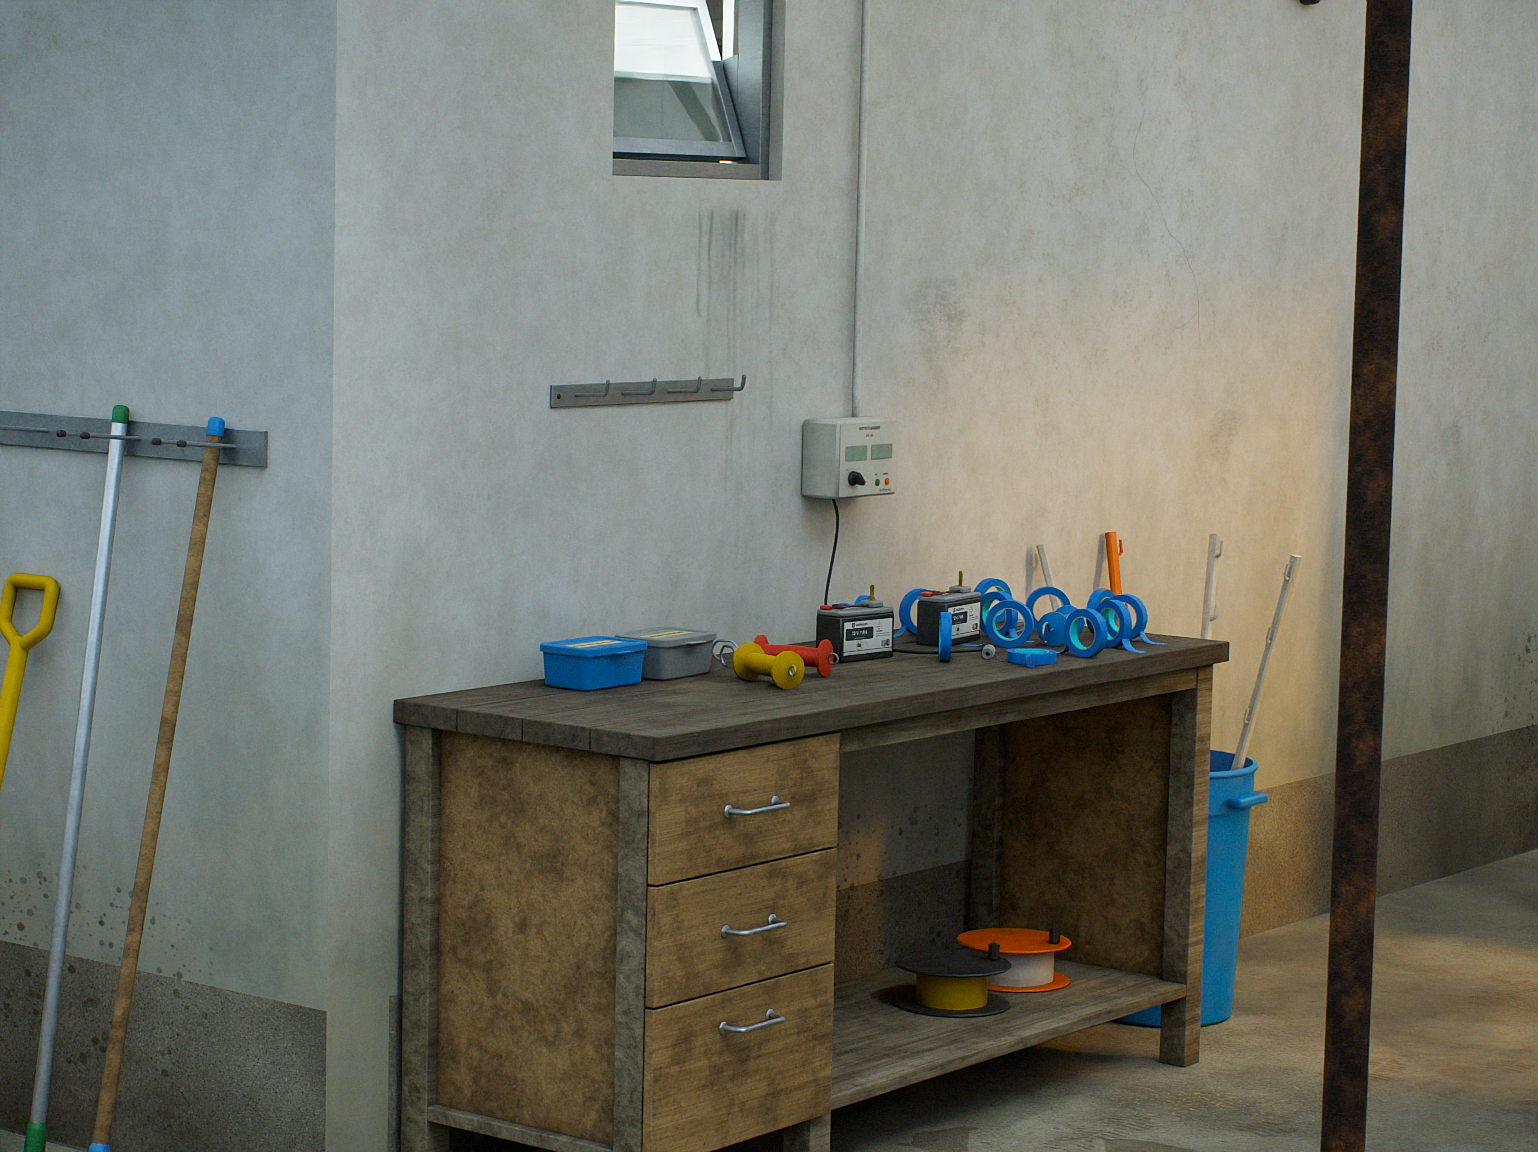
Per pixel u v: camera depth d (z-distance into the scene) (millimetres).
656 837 5569
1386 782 8822
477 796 5830
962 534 7210
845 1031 6532
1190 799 6963
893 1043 6447
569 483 6205
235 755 5911
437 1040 5924
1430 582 8928
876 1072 6227
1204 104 7843
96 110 6011
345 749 5805
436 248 5882
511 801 5784
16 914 6283
